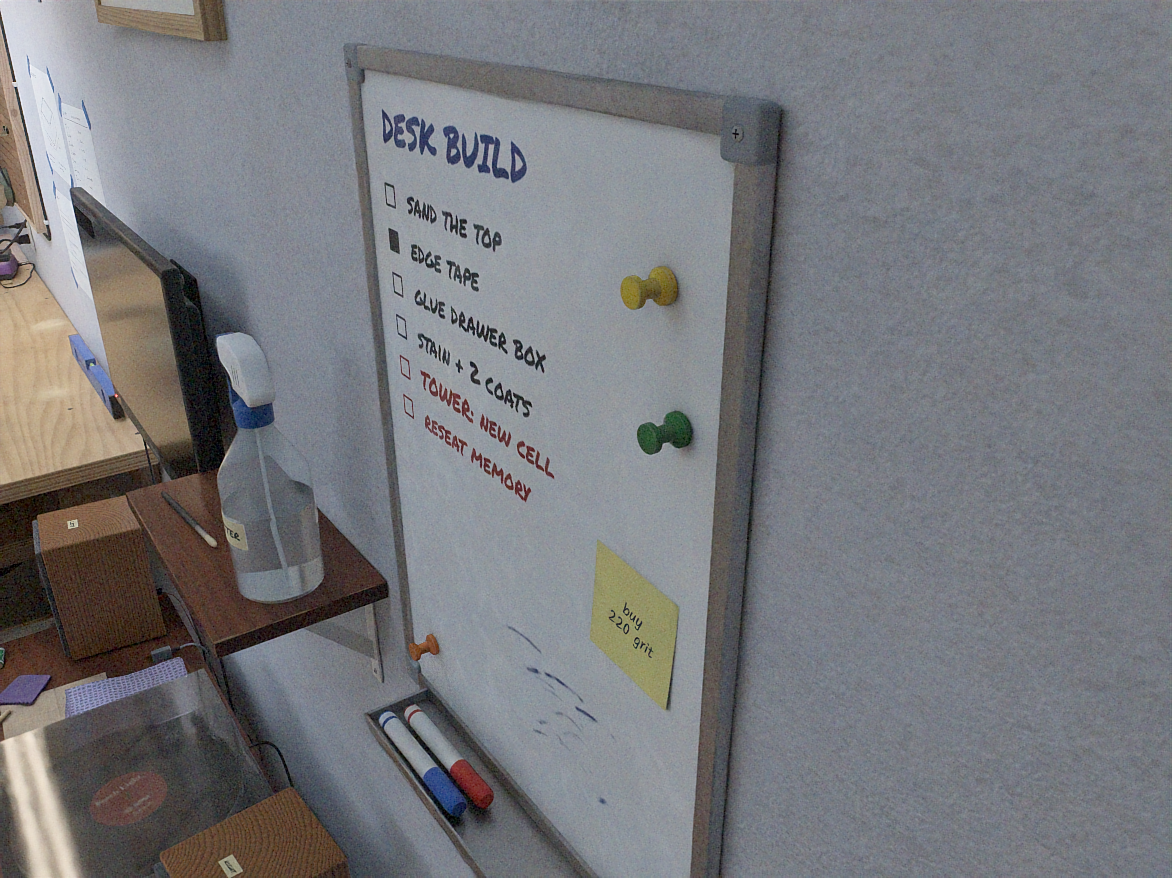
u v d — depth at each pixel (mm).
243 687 1808
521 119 538
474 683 814
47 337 2430
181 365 1101
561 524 620
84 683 1674
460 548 764
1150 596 320
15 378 2188
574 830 726
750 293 422
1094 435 322
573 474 591
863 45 357
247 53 902
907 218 361
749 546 486
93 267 1438
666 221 460
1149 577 319
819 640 462
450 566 790
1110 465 320
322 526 1049
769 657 496
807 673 475
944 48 330
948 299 355
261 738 1794
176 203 1274
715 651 511
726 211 425
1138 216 292
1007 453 352
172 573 969
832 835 491
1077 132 301
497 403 649
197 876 1043
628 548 562
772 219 414
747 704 522
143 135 1333
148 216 1436
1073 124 301
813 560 451
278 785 1778
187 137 1148
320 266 886
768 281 428
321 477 1051
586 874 720
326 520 1061
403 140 663
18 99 2297
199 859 1063
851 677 450
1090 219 305
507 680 755
